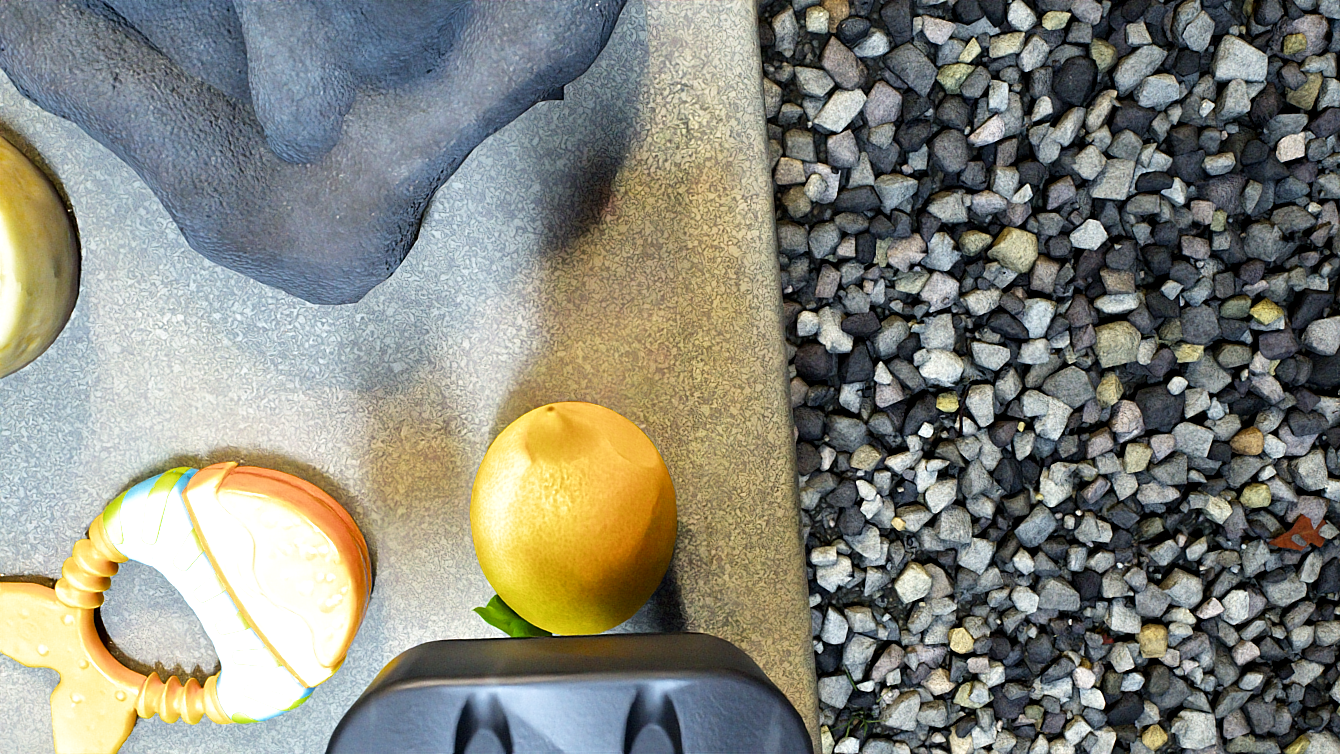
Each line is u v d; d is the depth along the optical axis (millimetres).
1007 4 1053
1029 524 1197
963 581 1214
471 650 136
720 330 378
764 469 393
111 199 364
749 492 395
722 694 121
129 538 376
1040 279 1121
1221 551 1220
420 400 385
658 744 123
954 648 1236
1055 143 1083
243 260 333
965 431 1168
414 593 406
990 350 1140
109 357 379
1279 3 1046
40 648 398
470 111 319
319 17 312
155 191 318
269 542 373
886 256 1123
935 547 1210
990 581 1219
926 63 1056
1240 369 1172
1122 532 1202
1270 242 1108
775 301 380
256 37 312
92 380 382
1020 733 1289
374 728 120
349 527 381
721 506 399
